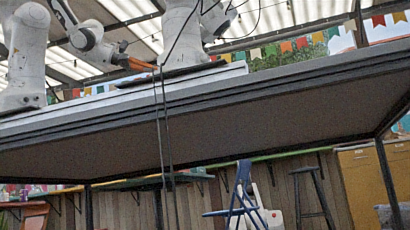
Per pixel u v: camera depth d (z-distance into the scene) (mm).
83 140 1195
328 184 4115
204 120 1145
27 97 1099
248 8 4438
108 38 4722
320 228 4051
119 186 2467
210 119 1142
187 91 878
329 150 3977
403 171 3517
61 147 1258
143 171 2241
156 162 1981
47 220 4952
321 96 1044
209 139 1494
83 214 4937
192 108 877
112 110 928
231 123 1243
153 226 4617
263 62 11997
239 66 865
